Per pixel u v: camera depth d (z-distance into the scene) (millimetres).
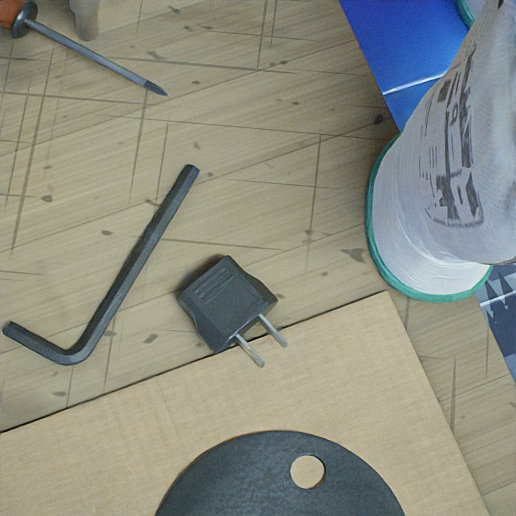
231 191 554
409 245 510
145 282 537
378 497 508
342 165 563
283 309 538
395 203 512
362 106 574
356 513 505
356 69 580
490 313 545
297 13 587
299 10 588
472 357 538
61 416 511
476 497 514
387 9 592
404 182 497
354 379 527
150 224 546
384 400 525
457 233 440
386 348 533
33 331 526
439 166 448
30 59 568
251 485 505
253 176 558
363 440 518
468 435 526
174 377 521
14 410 514
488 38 417
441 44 588
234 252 545
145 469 507
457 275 516
